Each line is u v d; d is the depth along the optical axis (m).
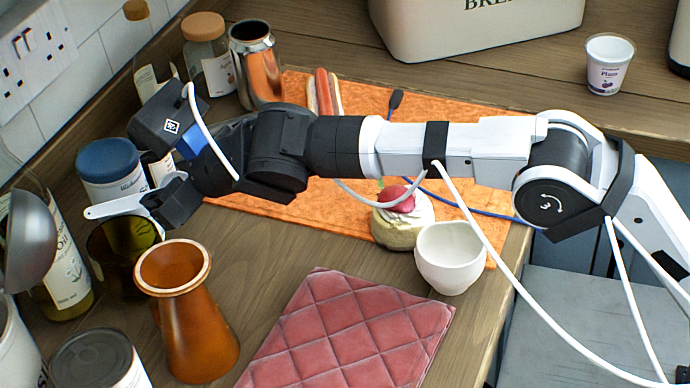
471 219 0.658
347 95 1.208
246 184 0.739
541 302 1.024
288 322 0.895
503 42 1.294
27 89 0.956
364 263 0.981
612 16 1.358
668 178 1.231
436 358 0.884
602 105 1.191
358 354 0.864
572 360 0.963
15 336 0.718
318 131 0.730
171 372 0.867
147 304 0.941
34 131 1.031
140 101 1.210
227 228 1.025
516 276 0.981
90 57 1.101
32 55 0.952
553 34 1.322
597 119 1.168
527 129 0.702
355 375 0.847
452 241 0.959
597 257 1.395
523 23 1.281
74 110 1.094
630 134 1.154
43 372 0.771
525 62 1.268
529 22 1.284
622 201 0.679
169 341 0.833
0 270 0.859
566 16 1.302
